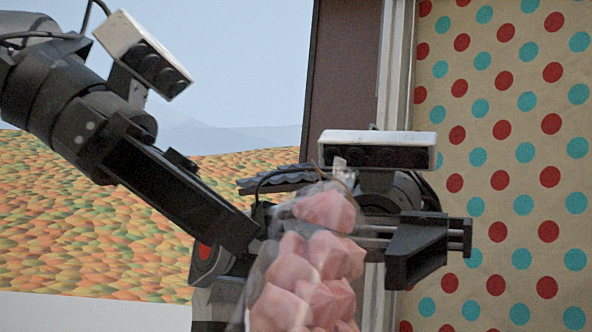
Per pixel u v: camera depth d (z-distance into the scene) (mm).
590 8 981
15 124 485
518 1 1062
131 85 477
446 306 1048
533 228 977
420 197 642
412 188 627
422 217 536
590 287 908
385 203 567
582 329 905
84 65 496
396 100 1135
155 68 485
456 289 1041
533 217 980
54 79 473
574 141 960
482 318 1004
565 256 938
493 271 1006
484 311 1004
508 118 1036
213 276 841
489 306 1000
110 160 427
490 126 1054
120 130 421
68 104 465
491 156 1043
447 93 1119
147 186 444
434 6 1170
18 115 476
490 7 1094
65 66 482
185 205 436
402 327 1094
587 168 941
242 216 478
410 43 1171
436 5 1168
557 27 1010
